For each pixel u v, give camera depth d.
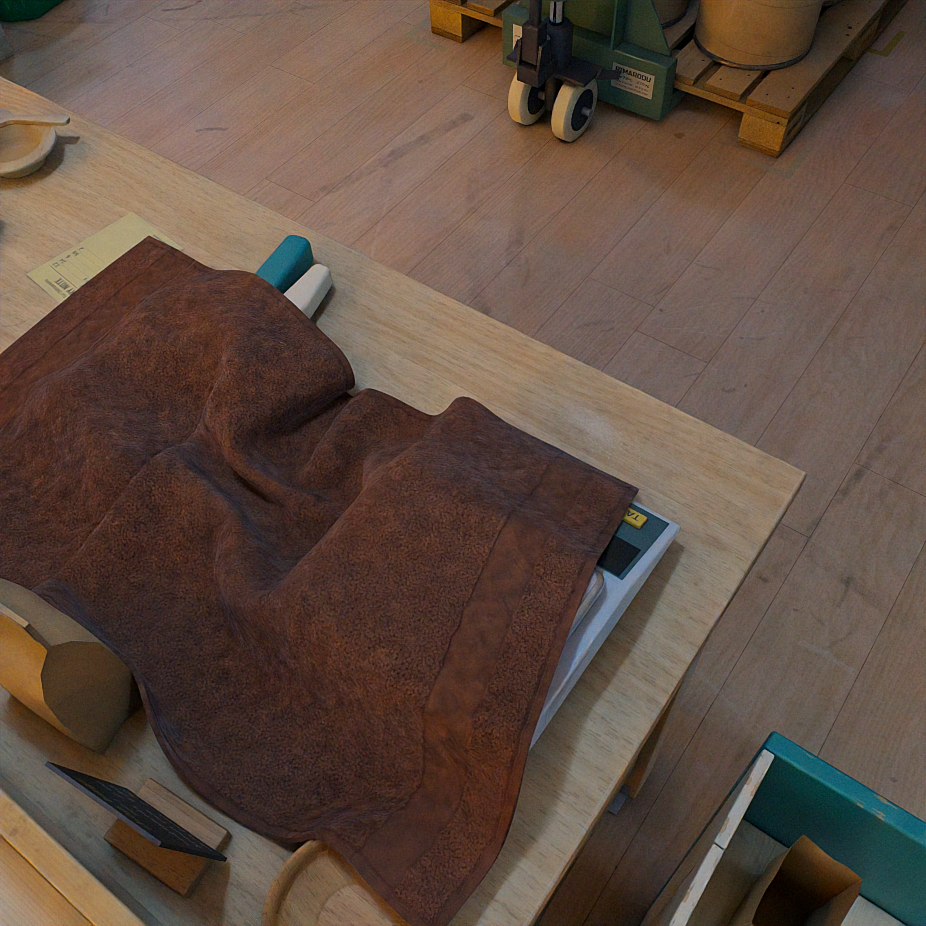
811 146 2.554
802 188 2.452
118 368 0.933
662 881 1.475
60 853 0.604
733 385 2.066
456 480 0.765
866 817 0.773
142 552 0.825
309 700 0.724
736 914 0.852
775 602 1.753
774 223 2.375
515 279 2.289
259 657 0.757
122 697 0.725
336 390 0.913
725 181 2.480
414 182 2.523
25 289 1.049
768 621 1.730
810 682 1.658
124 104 2.789
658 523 0.798
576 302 2.235
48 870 0.598
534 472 0.815
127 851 0.676
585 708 0.741
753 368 2.093
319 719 0.721
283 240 1.029
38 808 0.710
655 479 0.867
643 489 0.861
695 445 0.888
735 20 2.440
